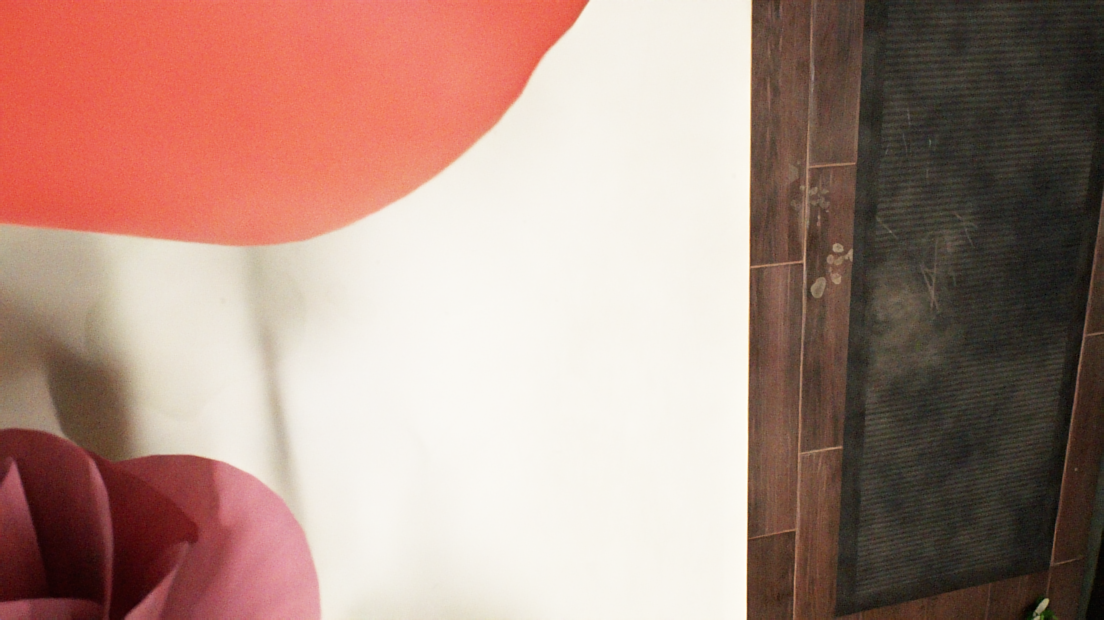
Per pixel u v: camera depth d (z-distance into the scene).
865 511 1.321
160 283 0.144
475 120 0.052
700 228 0.168
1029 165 1.213
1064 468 1.420
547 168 0.156
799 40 1.068
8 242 0.136
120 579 0.072
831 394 1.243
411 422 0.164
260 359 0.152
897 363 1.253
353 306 0.154
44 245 0.137
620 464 0.179
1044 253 1.267
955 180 1.187
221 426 0.154
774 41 1.059
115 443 0.150
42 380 0.143
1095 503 1.457
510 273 0.160
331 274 0.151
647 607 0.192
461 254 0.156
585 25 0.150
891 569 1.373
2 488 0.050
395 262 0.154
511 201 0.156
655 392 0.176
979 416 1.327
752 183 1.109
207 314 0.147
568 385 0.170
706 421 0.182
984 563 1.426
